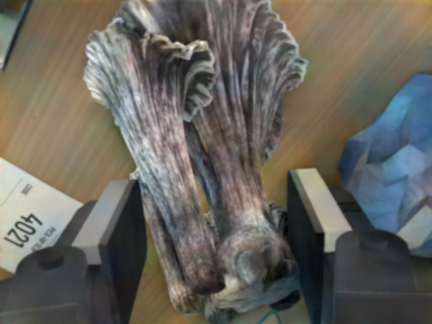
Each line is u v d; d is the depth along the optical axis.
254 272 0.095
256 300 0.106
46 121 0.171
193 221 0.104
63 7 0.147
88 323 0.064
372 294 0.053
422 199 0.167
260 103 0.148
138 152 0.108
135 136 0.108
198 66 0.119
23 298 0.065
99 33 0.101
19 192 0.186
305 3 0.158
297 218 0.103
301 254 0.100
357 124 0.191
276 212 0.154
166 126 0.109
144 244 0.119
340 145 0.196
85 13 0.150
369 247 0.071
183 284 0.104
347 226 0.083
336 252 0.072
